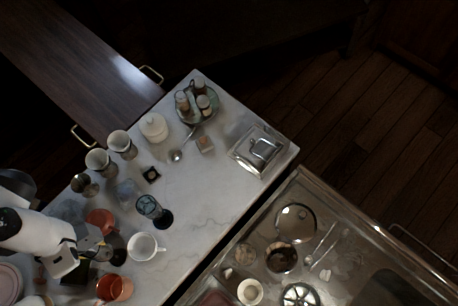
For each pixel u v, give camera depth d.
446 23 1.980
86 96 1.430
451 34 2.007
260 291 1.205
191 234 1.218
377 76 2.451
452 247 2.042
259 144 1.285
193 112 1.358
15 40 1.546
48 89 1.451
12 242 0.731
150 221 1.241
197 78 1.306
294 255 1.159
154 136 1.296
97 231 0.956
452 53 2.092
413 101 2.372
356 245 1.296
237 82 2.298
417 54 2.279
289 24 2.089
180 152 1.321
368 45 2.542
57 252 0.840
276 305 1.239
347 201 1.327
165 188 1.280
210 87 1.380
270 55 2.357
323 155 2.272
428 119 2.322
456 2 1.862
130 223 1.242
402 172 2.208
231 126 1.352
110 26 2.716
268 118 2.382
